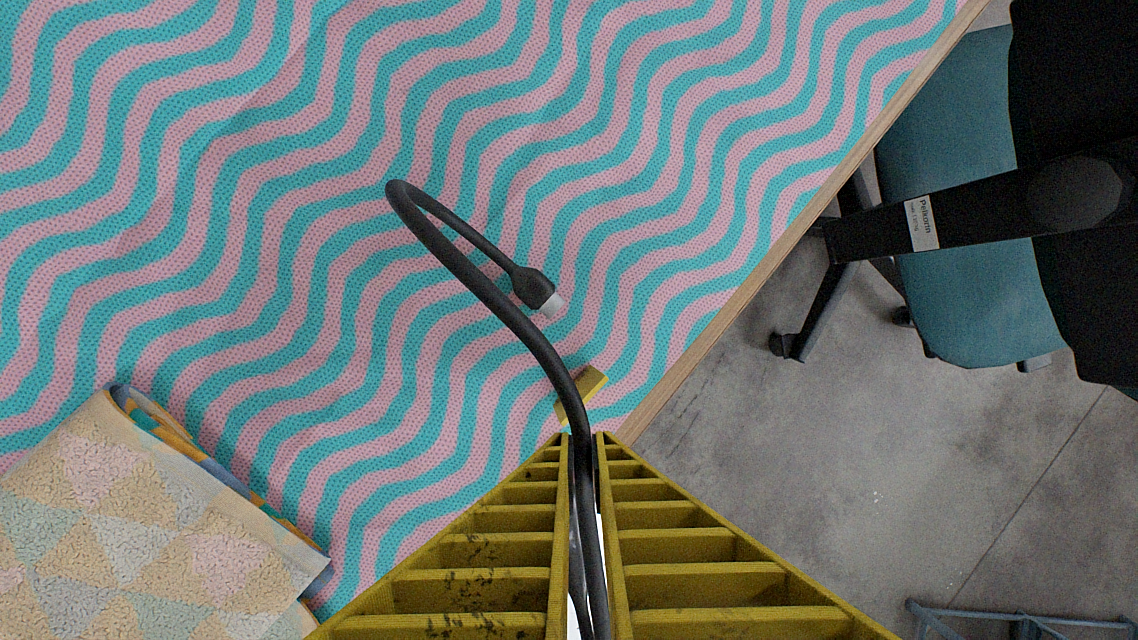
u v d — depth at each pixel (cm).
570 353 18.6
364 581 17.7
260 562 15.9
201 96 16.4
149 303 16.4
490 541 7.6
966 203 43.2
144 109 16.2
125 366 16.4
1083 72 34.7
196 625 15.5
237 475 17.0
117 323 16.3
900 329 104.0
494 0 17.7
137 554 15.2
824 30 19.7
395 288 17.5
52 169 15.8
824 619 5.8
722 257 19.4
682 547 7.6
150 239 16.3
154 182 16.3
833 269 90.6
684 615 5.9
